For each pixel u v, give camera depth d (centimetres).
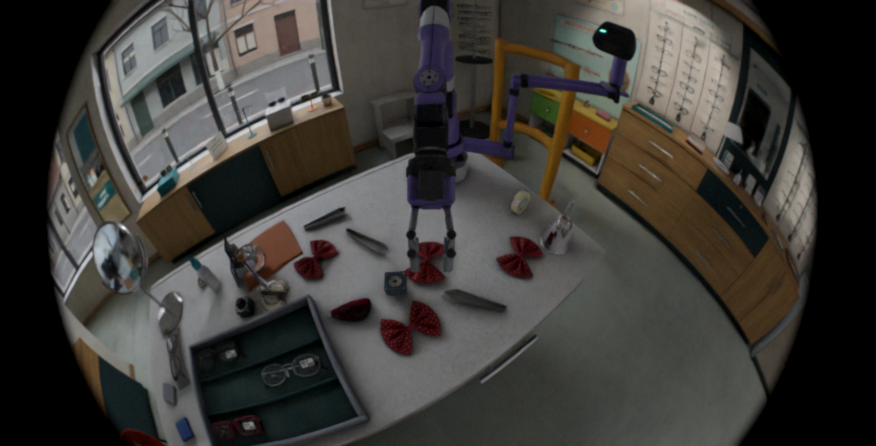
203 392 27.0
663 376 81.8
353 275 50.8
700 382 64.6
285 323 41.8
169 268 143.8
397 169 75.3
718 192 89.3
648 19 101.2
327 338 39.6
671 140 114.9
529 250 52.5
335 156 199.6
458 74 255.1
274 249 55.3
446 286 48.7
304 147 178.5
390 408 32.5
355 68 193.8
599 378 94.7
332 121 179.9
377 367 37.6
